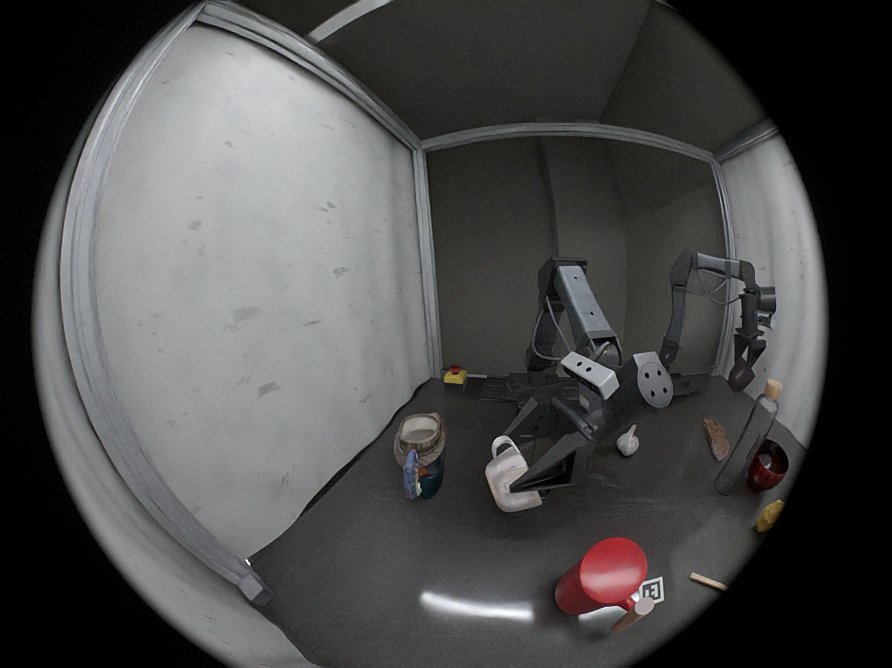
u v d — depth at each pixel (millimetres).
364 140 462
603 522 200
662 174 684
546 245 1931
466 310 2364
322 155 348
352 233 464
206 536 89
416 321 798
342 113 363
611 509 217
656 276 1037
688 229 610
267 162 243
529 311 2136
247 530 171
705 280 544
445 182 2113
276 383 300
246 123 178
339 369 440
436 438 344
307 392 363
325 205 381
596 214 1482
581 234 1583
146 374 106
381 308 594
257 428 251
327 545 225
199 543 75
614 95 729
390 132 569
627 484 250
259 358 274
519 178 1850
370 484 380
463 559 210
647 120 564
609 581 64
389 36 561
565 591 93
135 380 91
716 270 258
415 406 687
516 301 2162
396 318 656
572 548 179
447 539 251
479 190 2021
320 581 153
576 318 330
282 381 312
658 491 193
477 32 533
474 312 2339
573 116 1245
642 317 1271
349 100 372
